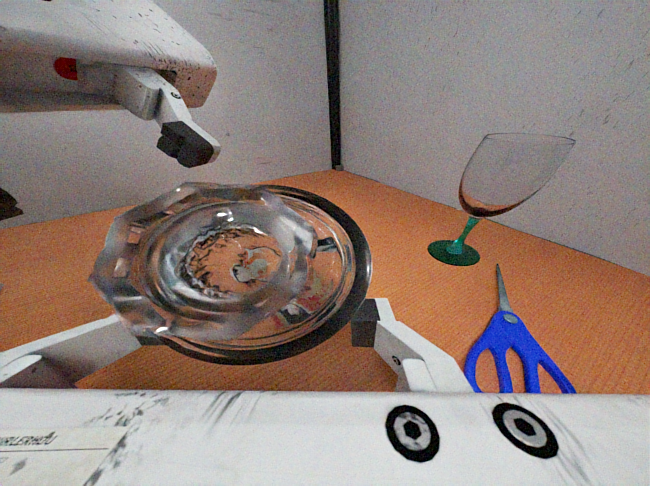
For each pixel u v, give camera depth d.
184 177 0.486
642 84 0.212
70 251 0.328
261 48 0.409
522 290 0.255
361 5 0.380
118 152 0.401
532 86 0.271
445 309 0.234
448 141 0.382
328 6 0.405
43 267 0.298
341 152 0.643
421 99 0.381
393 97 0.424
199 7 0.338
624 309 0.232
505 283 0.265
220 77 0.405
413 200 0.475
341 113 0.559
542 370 0.181
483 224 0.385
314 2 0.404
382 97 0.443
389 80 0.413
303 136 0.568
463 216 0.411
